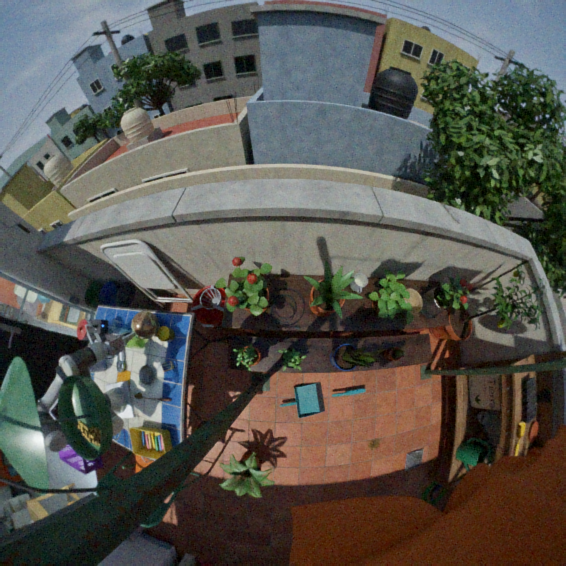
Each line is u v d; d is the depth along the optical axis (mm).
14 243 442
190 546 546
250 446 1062
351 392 1149
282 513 797
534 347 469
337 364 994
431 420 1028
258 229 719
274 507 826
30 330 527
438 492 685
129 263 877
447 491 661
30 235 575
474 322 1101
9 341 343
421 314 973
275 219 660
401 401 1135
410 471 859
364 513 97
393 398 1153
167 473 140
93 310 1331
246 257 935
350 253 853
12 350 369
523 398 360
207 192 627
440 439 936
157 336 645
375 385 1208
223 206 587
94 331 383
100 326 387
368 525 78
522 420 311
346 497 834
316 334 1387
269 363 1128
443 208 598
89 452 169
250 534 685
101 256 873
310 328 973
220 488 895
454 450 687
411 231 638
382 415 1109
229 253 899
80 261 911
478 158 707
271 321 993
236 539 649
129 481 98
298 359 953
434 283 1053
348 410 1149
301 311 1010
